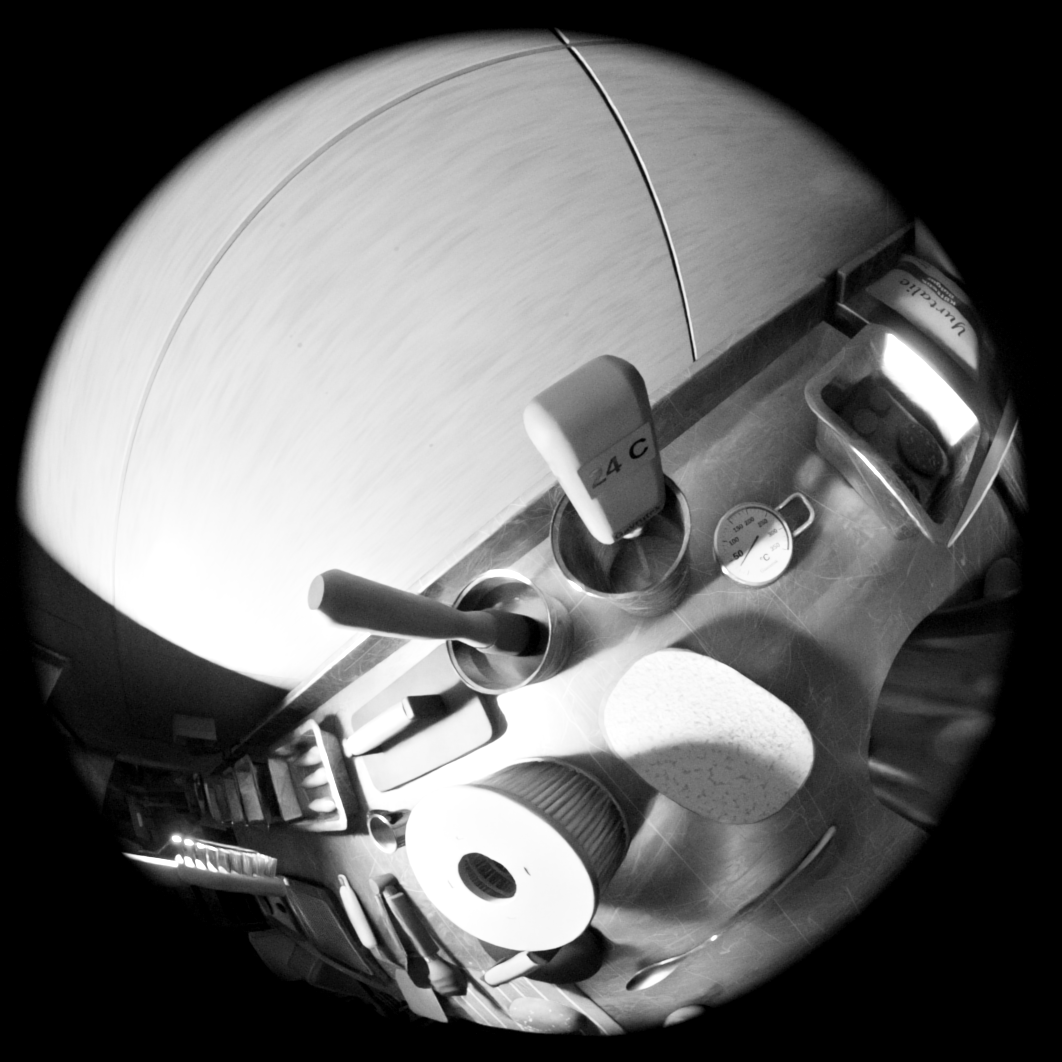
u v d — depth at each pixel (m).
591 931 0.147
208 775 0.571
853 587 0.166
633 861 0.172
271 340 0.112
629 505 0.142
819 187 0.092
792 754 0.135
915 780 0.050
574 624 0.273
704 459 0.261
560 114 0.067
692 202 0.123
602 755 0.223
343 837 0.307
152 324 0.062
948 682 0.057
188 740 0.287
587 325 0.185
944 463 0.122
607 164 0.097
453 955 0.170
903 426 0.151
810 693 0.162
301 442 0.162
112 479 0.090
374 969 0.160
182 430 0.111
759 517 0.209
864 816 0.088
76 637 0.102
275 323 0.107
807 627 0.179
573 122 0.072
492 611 0.233
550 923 0.107
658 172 0.103
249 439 0.141
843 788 0.114
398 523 0.249
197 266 0.060
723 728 0.167
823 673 0.161
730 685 0.175
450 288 0.137
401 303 0.132
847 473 0.179
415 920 0.199
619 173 0.103
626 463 0.119
